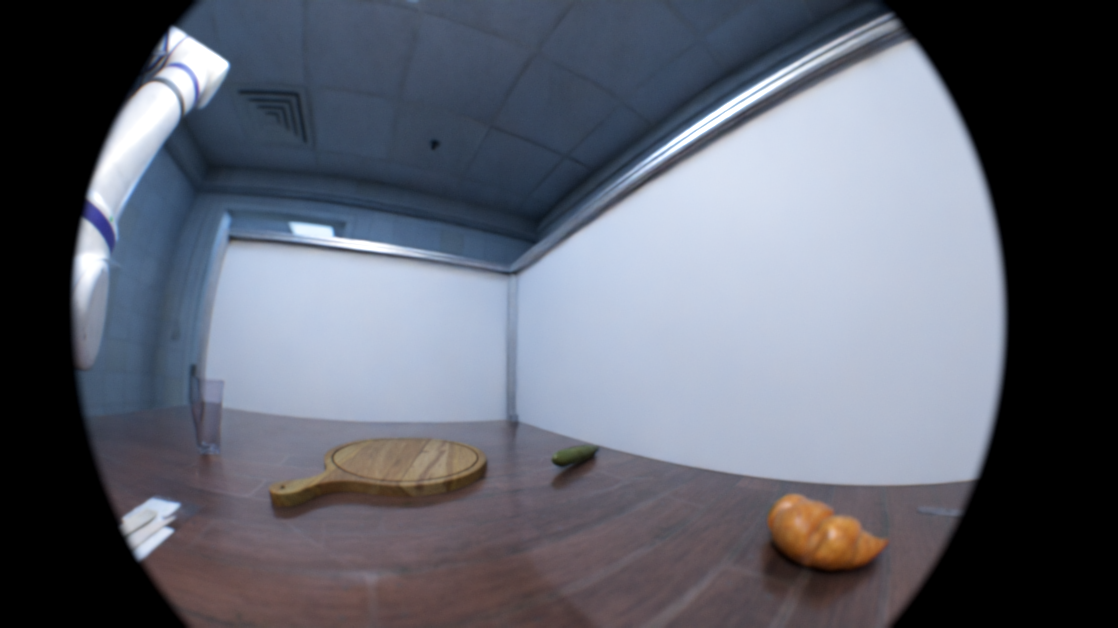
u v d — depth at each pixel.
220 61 0.197
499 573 0.189
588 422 0.719
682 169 0.509
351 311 0.895
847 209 0.232
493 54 1.024
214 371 0.572
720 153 0.424
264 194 1.422
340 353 0.850
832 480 0.217
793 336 0.314
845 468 0.205
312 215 1.632
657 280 0.567
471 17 0.804
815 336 0.282
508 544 0.240
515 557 0.216
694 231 0.488
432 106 1.326
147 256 0.661
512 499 0.360
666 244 0.550
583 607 0.143
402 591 0.145
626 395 0.614
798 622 0.065
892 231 0.173
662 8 0.707
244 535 0.131
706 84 1.079
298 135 1.241
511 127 1.552
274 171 1.469
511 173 2.018
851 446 0.207
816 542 0.111
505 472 0.480
